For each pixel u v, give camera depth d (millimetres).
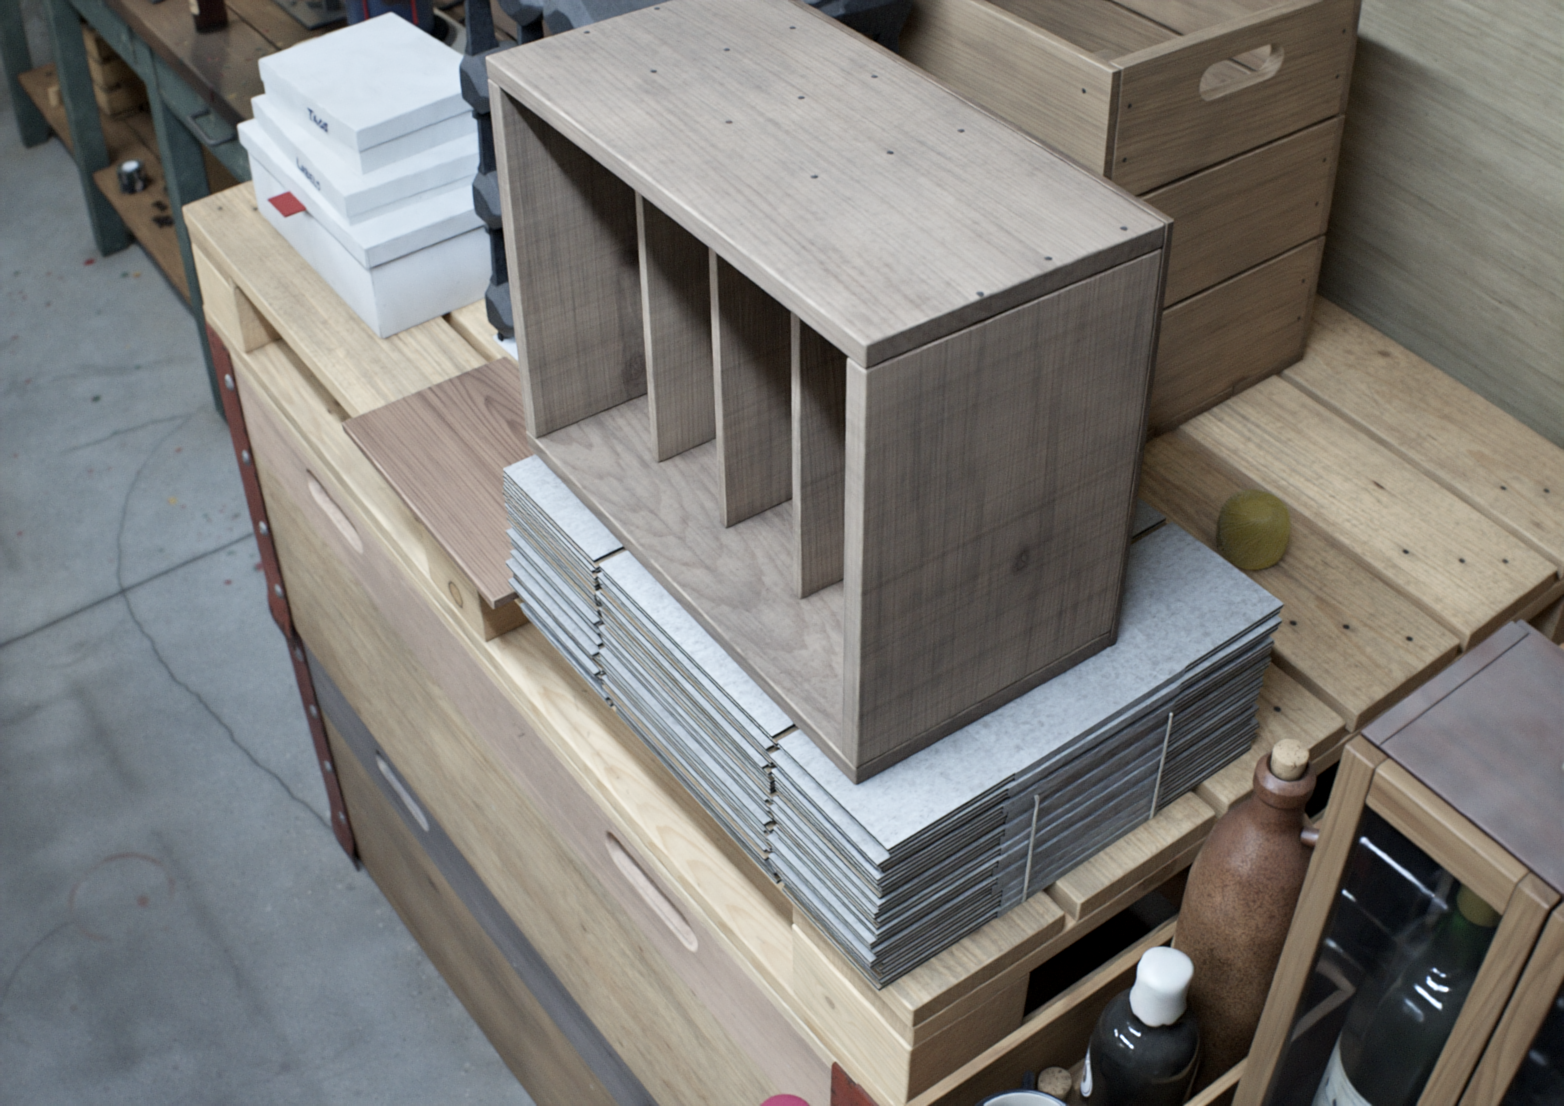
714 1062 1439
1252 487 1458
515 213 1140
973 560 980
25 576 2865
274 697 2655
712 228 919
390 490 1645
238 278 1717
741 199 939
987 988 1117
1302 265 1494
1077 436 975
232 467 3077
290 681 2680
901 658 990
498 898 1812
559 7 1248
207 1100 2118
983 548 979
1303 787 984
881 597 949
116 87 3641
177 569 2875
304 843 2441
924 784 1034
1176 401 1480
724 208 932
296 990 2252
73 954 2283
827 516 1101
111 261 3615
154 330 3410
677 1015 1469
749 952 1262
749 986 1292
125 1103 2108
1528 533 1396
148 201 3400
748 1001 1307
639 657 1181
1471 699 824
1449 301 1577
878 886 1017
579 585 1223
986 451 935
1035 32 1260
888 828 1010
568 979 1714
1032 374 923
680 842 1331
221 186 3194
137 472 3071
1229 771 1212
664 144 986
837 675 1080
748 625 1113
